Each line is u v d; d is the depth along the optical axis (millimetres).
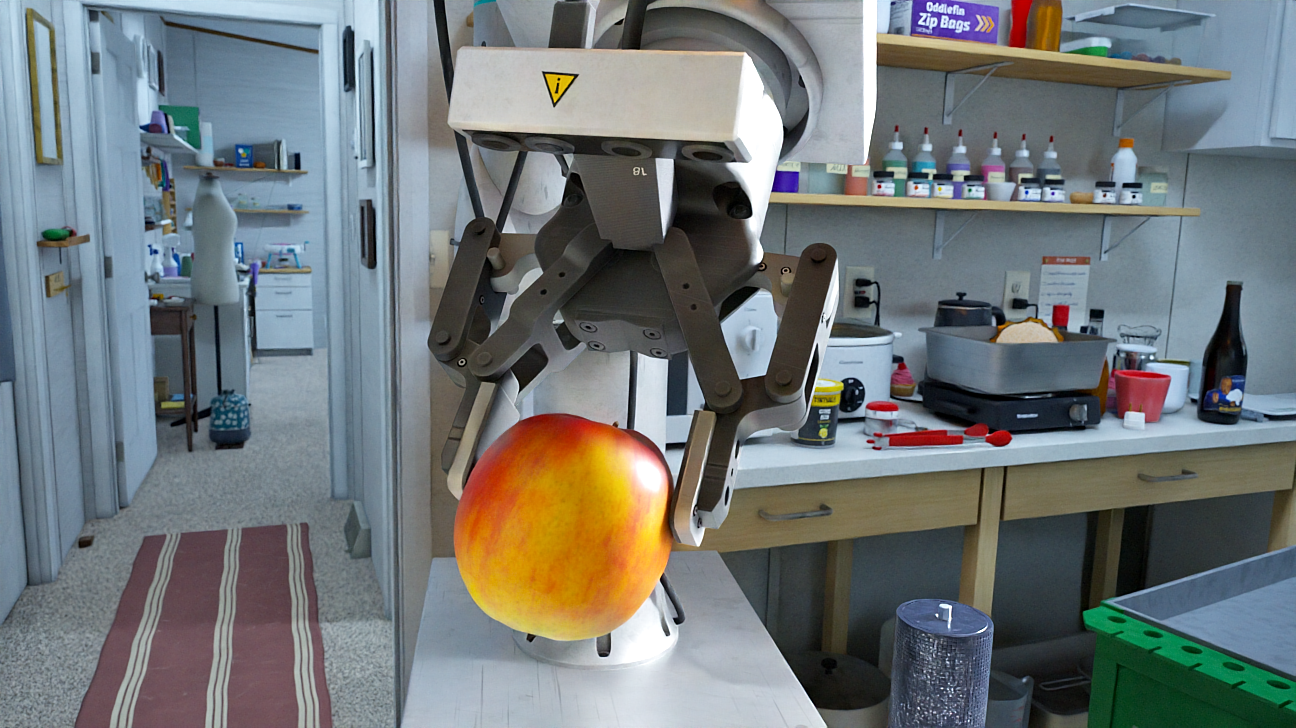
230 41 8034
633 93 274
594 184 314
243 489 4426
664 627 919
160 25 7516
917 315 2371
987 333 2091
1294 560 1638
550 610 270
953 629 519
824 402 1697
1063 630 2719
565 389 845
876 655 2492
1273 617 1473
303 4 3940
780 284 327
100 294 3857
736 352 1683
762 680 851
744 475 1573
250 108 8167
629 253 338
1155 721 1317
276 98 8227
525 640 895
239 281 5992
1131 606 1401
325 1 3968
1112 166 2408
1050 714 2094
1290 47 2269
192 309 5335
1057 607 2697
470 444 311
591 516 266
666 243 326
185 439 5309
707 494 290
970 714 519
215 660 2771
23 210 3098
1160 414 2022
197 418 5455
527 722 771
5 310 2178
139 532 3809
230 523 3947
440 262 1930
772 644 923
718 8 344
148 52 6660
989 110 2352
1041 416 1879
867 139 406
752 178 340
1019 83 2371
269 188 8318
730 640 929
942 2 1994
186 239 8149
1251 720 1196
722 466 295
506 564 267
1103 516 2627
